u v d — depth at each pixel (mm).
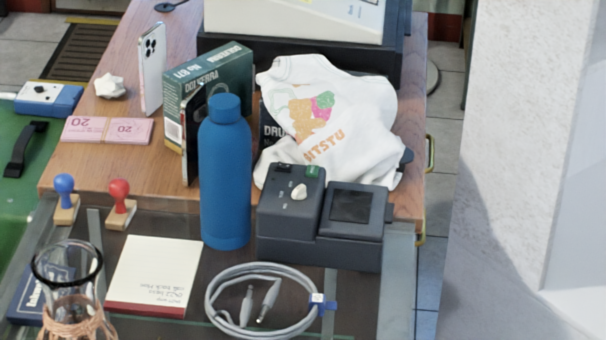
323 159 1632
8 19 4018
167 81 1671
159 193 1644
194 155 1649
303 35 1831
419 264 2935
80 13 4058
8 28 3961
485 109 1686
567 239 1843
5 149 2075
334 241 1477
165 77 1671
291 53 1841
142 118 1811
